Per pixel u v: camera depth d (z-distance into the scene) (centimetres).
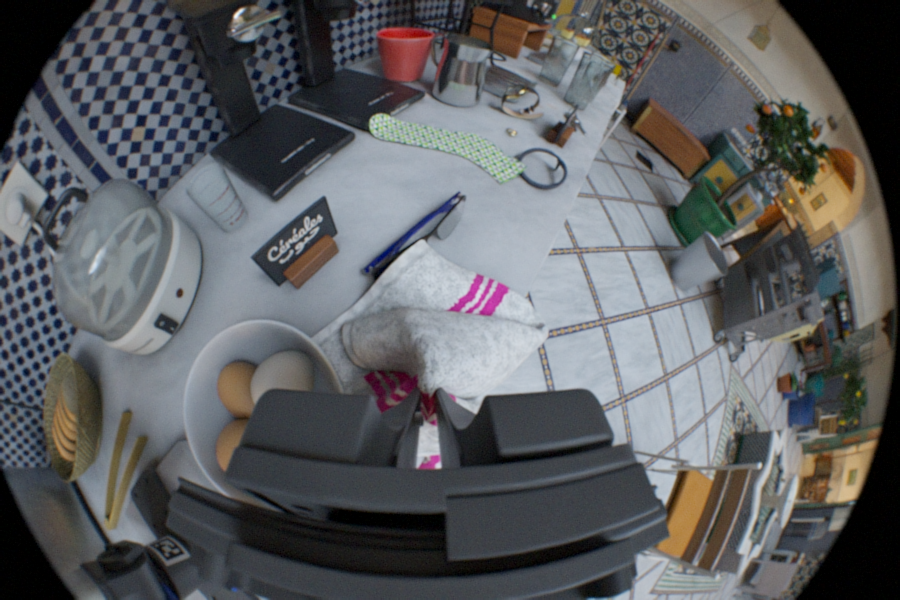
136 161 18.5
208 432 15.6
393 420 8.2
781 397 145.4
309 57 28.6
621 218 162.4
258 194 28.1
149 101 14.6
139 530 10.9
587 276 139.8
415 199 30.2
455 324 18.1
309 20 22.4
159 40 8.9
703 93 137.4
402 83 39.7
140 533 10.8
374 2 30.6
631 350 129.1
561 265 139.3
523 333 21.0
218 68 18.1
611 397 118.8
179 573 8.0
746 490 77.3
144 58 9.0
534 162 35.7
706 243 131.5
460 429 6.3
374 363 20.7
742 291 125.5
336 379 17.0
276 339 19.1
